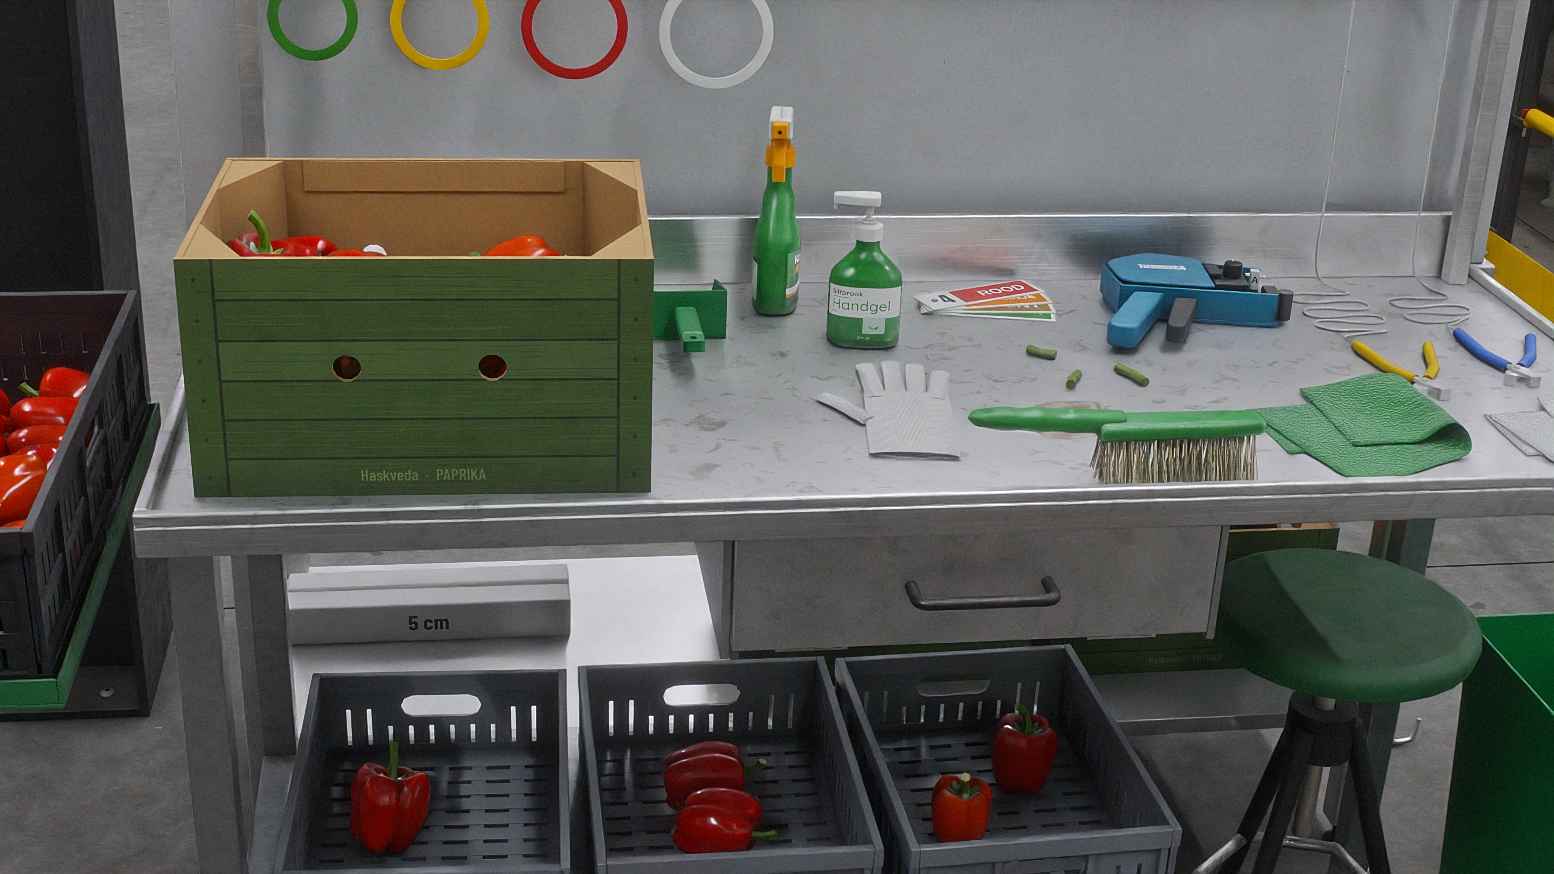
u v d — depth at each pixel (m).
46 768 2.927
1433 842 2.892
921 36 2.260
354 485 1.757
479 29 2.086
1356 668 2.129
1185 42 2.307
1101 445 1.839
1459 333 2.219
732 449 1.883
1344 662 2.137
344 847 2.229
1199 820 2.924
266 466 1.741
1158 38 2.300
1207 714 2.738
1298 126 2.370
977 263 2.335
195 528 1.696
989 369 2.092
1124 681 2.811
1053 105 2.316
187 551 1.704
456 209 1.968
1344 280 2.400
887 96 2.283
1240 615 2.225
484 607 2.829
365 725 2.391
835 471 1.847
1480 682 2.487
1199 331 2.220
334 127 2.207
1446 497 1.863
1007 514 1.803
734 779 2.281
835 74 2.264
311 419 1.728
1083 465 1.880
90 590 1.884
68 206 2.863
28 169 2.833
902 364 2.095
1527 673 2.562
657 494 1.788
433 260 1.681
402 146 2.227
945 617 1.873
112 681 3.128
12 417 2.123
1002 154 2.331
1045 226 2.329
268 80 2.176
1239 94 2.342
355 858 2.212
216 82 2.168
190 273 1.663
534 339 1.720
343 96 2.195
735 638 1.850
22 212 2.856
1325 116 2.369
